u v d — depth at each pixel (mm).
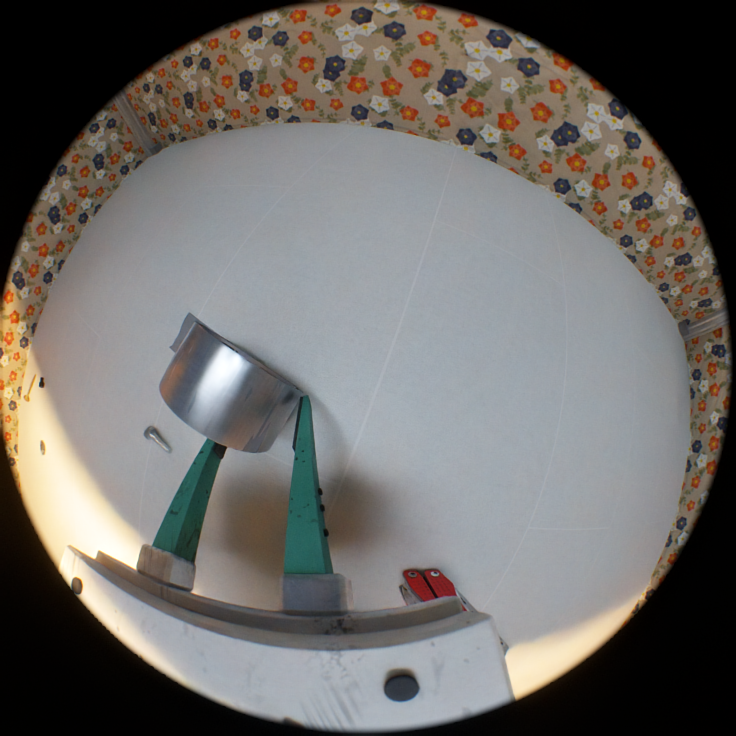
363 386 150
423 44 84
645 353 168
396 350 156
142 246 182
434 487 136
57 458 110
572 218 215
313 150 219
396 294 166
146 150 249
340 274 169
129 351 151
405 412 147
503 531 127
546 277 179
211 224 185
